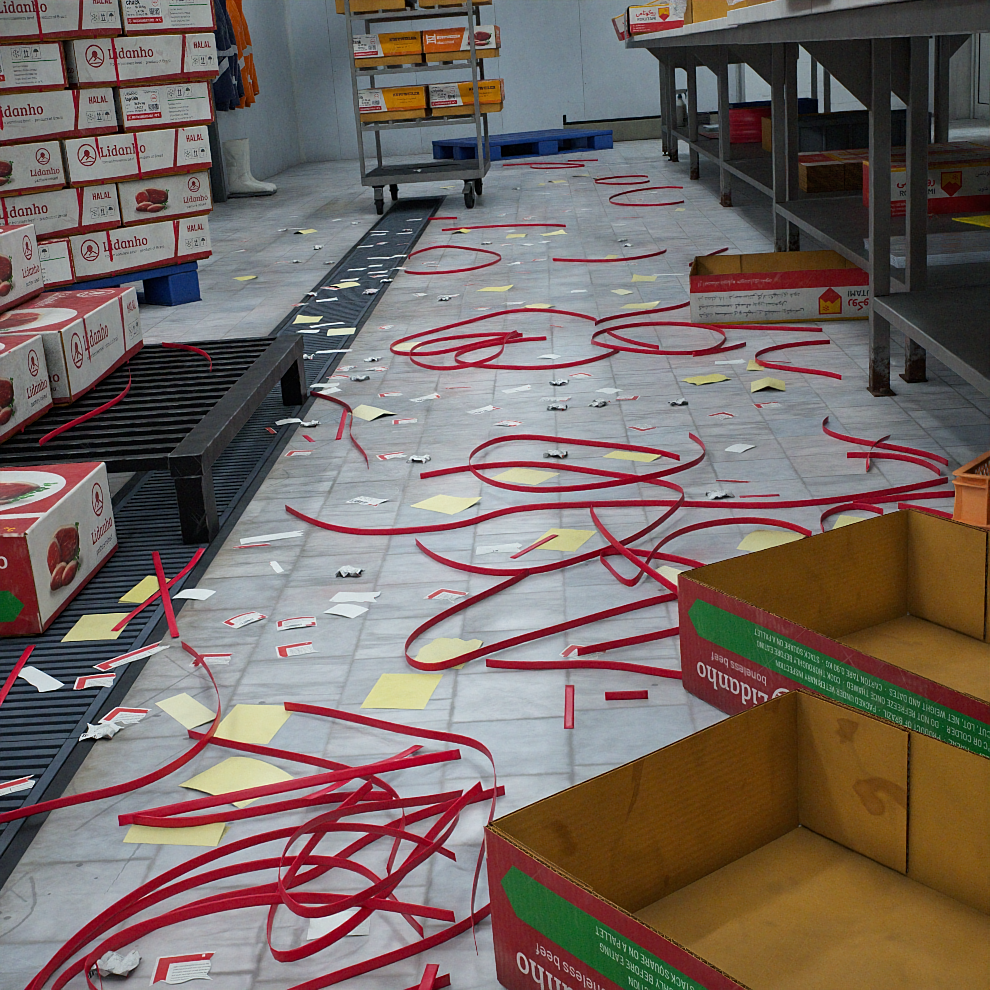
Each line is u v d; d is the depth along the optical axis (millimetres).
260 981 1350
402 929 1414
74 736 1890
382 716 1881
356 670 2030
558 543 2490
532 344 4215
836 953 1321
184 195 5385
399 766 1688
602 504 2668
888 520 2008
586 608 2192
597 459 2983
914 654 1935
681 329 4269
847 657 1589
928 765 1379
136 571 2512
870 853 1458
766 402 3339
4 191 4828
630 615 2152
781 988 1278
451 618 2193
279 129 12424
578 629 2115
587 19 12982
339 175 11459
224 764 1775
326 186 10478
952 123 12081
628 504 2661
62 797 1730
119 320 3420
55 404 3054
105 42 5024
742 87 12959
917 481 2681
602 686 1920
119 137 5123
